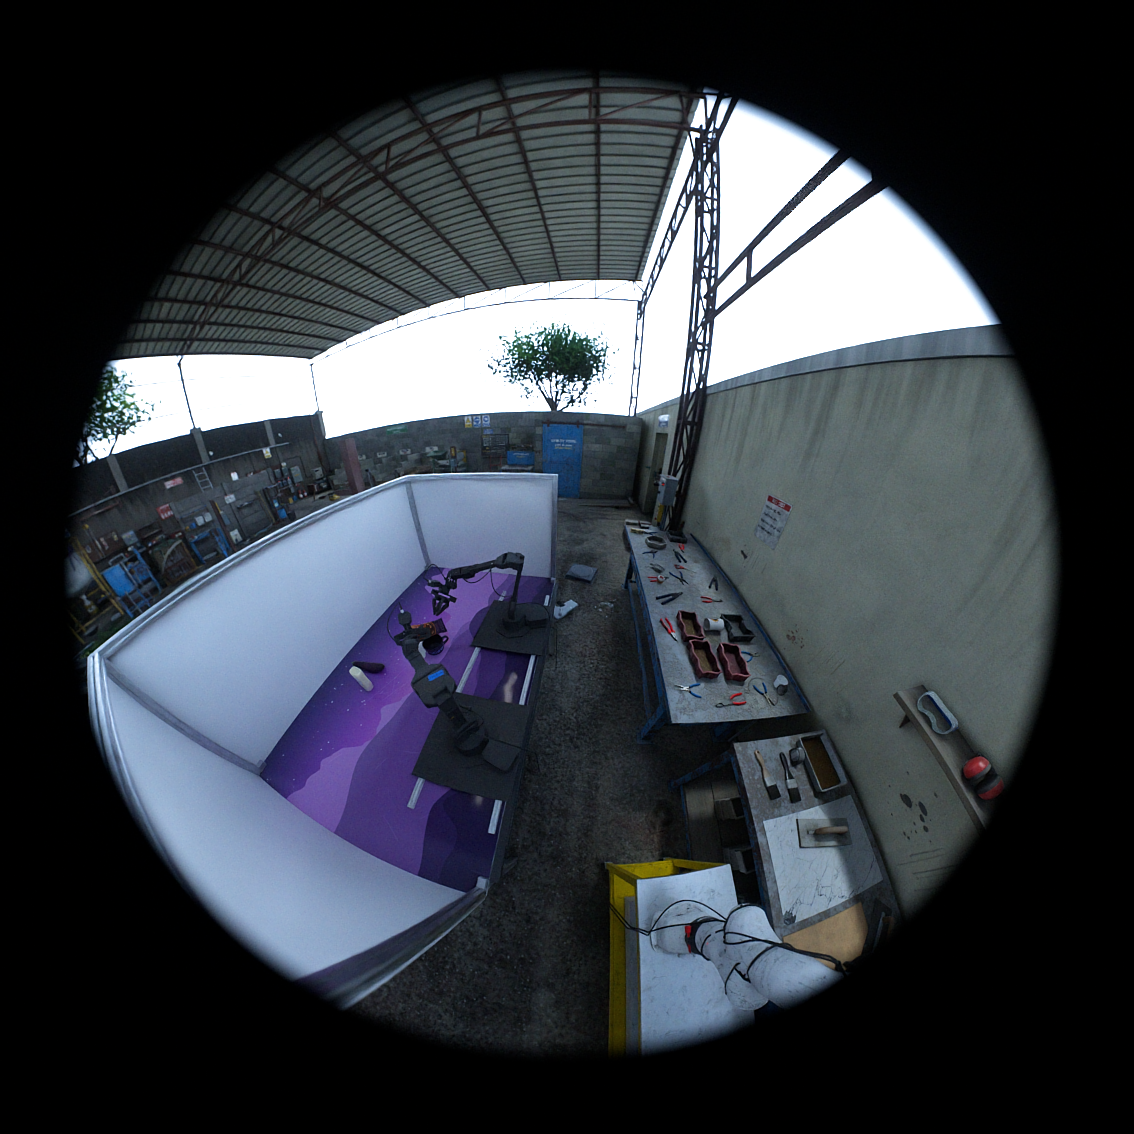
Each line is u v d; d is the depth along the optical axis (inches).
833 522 36.62
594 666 83.72
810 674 38.36
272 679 23.71
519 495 57.18
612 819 42.27
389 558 54.19
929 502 16.16
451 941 17.10
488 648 46.86
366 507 44.76
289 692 26.41
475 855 17.79
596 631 98.81
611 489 259.86
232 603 18.57
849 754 23.20
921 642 16.54
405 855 16.01
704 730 60.98
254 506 179.02
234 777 10.83
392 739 28.67
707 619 58.15
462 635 49.27
